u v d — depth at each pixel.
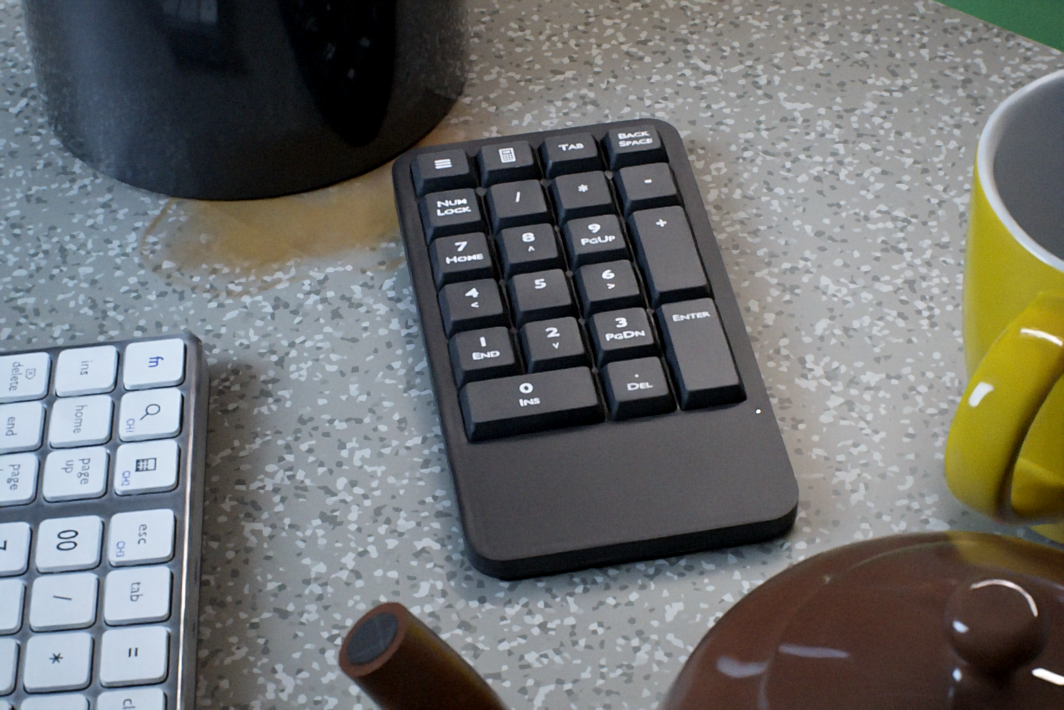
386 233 0.665
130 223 0.673
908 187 0.673
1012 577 0.395
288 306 0.645
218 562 0.580
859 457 0.598
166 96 0.649
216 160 0.665
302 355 0.631
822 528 0.581
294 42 0.638
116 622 0.547
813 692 0.409
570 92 0.709
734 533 0.573
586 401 0.595
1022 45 0.720
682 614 0.563
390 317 0.641
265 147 0.662
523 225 0.646
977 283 0.527
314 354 0.632
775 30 0.729
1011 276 0.508
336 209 0.673
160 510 0.570
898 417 0.607
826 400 0.613
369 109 0.669
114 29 0.637
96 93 0.660
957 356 0.623
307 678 0.553
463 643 0.559
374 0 0.644
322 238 0.665
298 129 0.661
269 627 0.564
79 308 0.648
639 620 0.562
